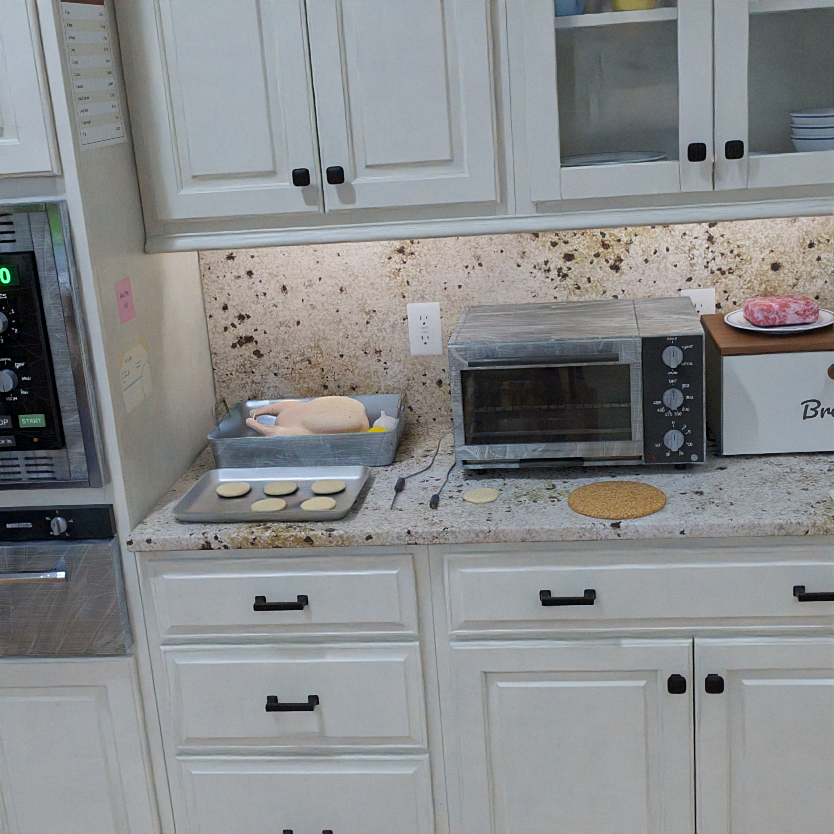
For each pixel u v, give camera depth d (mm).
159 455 2347
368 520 2142
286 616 2174
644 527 2038
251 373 2698
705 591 2074
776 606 2068
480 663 2159
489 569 2108
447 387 2658
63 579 2111
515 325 2329
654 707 2159
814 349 2230
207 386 2669
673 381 2194
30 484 2142
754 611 2075
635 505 2091
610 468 2311
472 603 2128
